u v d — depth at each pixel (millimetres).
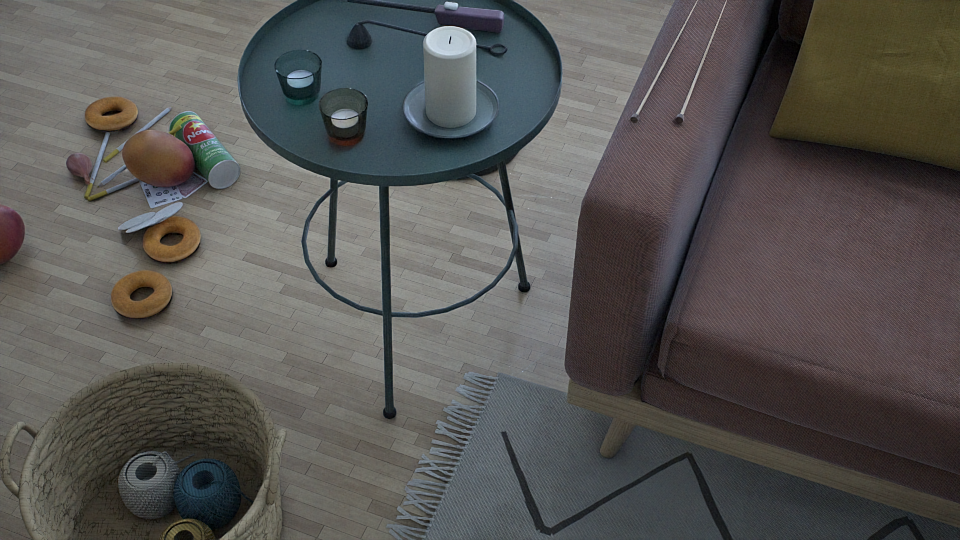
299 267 2064
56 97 2389
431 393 1875
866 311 1436
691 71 1487
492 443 1801
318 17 1682
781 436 1516
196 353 1930
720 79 1512
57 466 1621
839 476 1543
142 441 1751
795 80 1611
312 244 2103
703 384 1460
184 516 1656
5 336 1954
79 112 2356
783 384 1396
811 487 1748
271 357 1925
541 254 2086
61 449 1626
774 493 1740
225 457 1781
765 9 1759
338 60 1613
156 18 2578
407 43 1640
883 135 1582
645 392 1571
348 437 1816
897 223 1542
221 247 2097
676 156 1392
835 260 1496
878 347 1398
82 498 1700
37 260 2074
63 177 2223
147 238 2069
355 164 1466
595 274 1399
